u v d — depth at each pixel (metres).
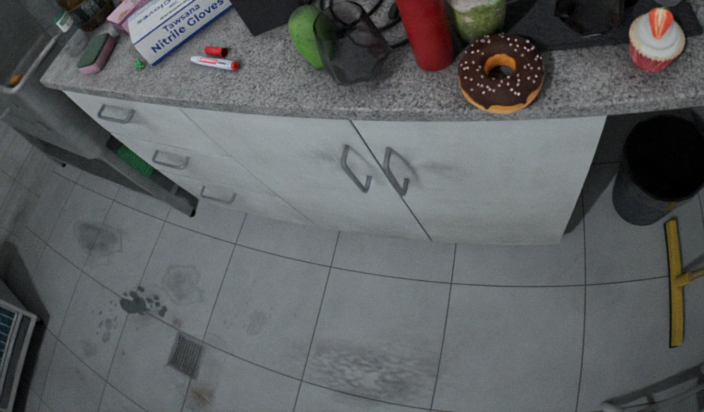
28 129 1.095
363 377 0.825
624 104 0.391
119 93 0.661
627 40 0.440
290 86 0.555
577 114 0.418
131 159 1.441
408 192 0.736
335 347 0.913
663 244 0.857
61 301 1.102
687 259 0.789
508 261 0.996
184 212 1.333
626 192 0.866
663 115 0.888
